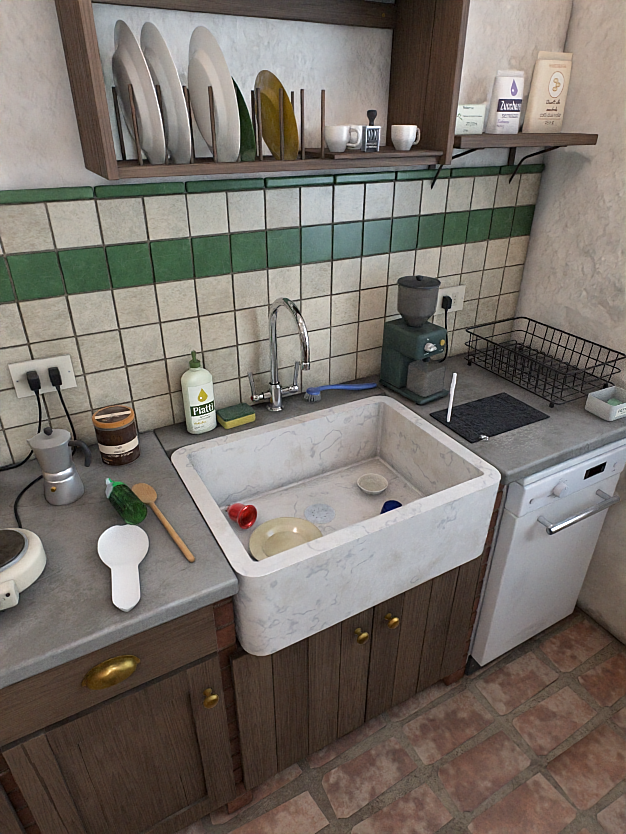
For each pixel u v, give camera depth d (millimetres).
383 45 1353
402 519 1171
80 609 951
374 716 1584
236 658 1161
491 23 1473
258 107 1063
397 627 1431
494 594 1597
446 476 1459
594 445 1472
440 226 1669
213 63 996
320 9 1229
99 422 1279
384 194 1523
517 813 1474
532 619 1780
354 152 1220
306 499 1552
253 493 1552
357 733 1661
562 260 1801
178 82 938
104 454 1318
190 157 1035
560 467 1442
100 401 1376
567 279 1801
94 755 1083
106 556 1044
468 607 1580
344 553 1119
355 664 1407
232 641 1161
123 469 1323
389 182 1515
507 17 1489
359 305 1650
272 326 1468
